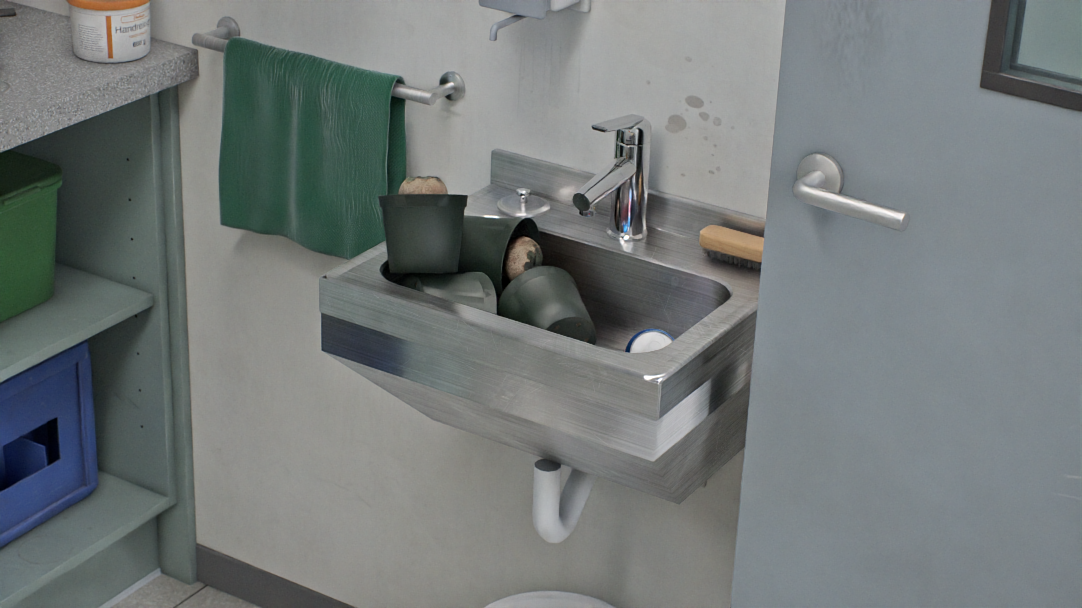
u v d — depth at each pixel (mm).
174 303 3055
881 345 2158
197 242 3013
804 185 2083
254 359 3034
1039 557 2127
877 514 2233
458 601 2980
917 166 2061
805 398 2240
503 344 2260
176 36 2891
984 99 1992
